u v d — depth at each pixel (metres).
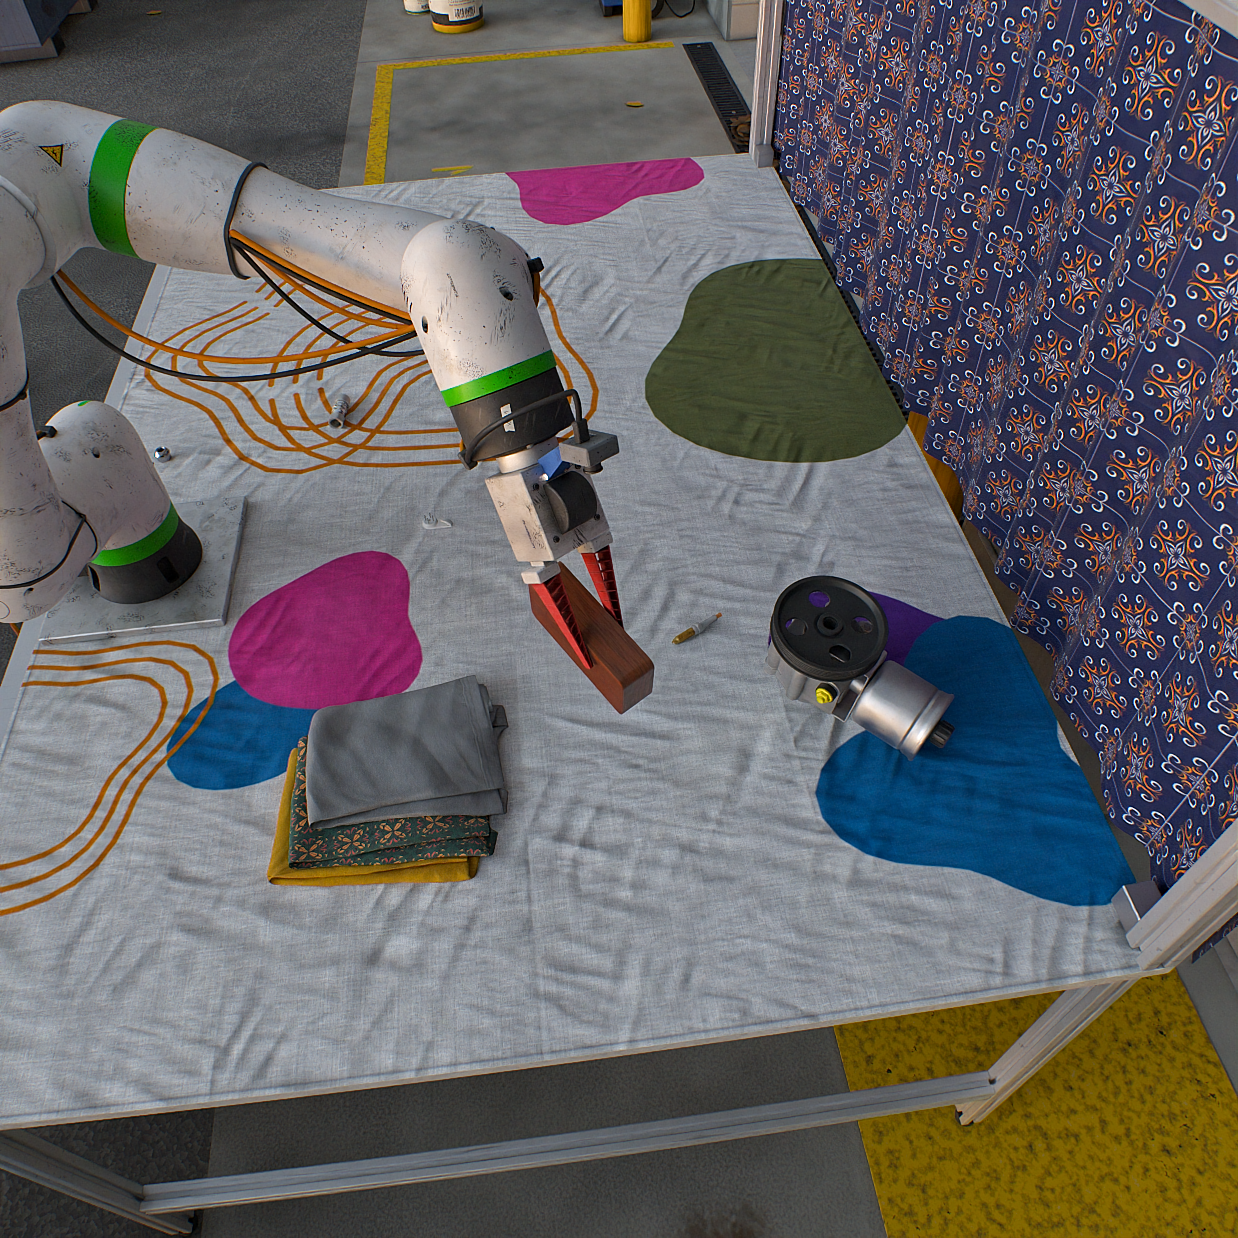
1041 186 1.103
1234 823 0.795
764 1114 1.347
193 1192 1.301
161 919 1.023
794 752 1.140
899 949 0.982
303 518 1.424
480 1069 0.920
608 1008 0.952
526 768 1.135
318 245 0.883
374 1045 0.934
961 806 1.087
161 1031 0.946
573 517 0.835
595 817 1.091
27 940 1.009
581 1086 1.577
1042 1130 1.509
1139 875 1.787
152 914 1.027
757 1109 1.349
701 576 1.327
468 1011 0.953
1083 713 1.128
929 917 1.003
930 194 1.360
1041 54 1.033
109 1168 1.507
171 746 1.167
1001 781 1.106
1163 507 0.924
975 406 1.354
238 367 1.681
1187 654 0.929
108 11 5.262
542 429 0.811
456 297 0.768
